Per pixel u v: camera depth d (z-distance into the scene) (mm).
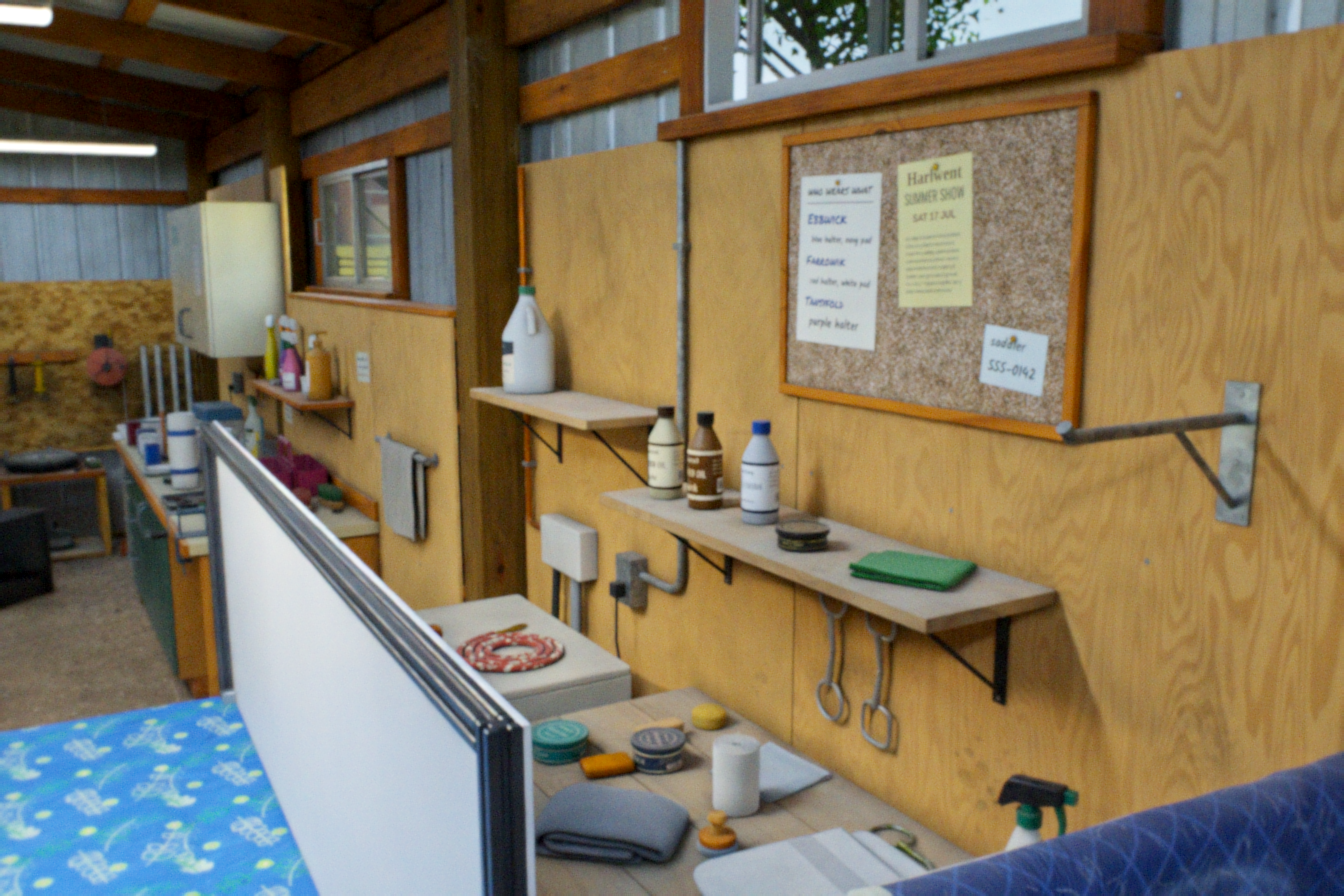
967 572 1545
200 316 4855
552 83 2716
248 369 5710
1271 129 1187
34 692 4557
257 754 2304
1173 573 1340
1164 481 1340
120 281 6881
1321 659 1191
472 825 1017
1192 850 749
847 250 1790
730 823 1768
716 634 2253
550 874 1621
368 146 4060
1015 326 1508
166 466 4797
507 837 888
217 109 5872
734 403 2124
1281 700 1234
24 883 1814
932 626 1384
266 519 1938
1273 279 1201
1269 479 1225
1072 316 1418
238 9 3669
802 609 1995
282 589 1850
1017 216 1488
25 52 5613
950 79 1534
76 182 6747
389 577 3808
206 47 4652
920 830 1744
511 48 2855
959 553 1647
